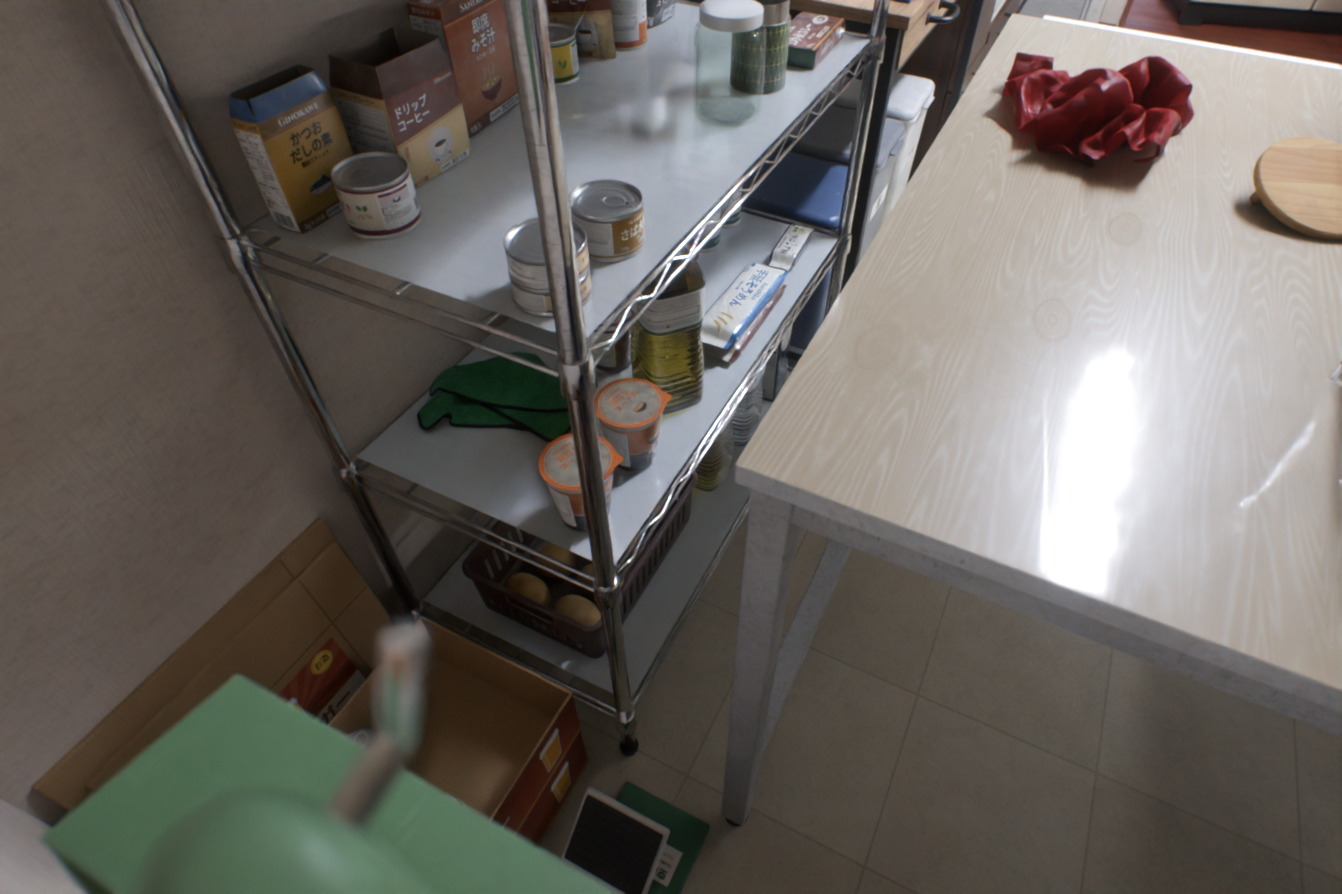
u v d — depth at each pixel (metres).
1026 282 0.773
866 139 1.343
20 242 0.646
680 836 1.177
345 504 1.110
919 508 0.569
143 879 0.063
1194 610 0.514
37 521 0.732
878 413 0.638
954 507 0.571
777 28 1.001
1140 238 0.836
